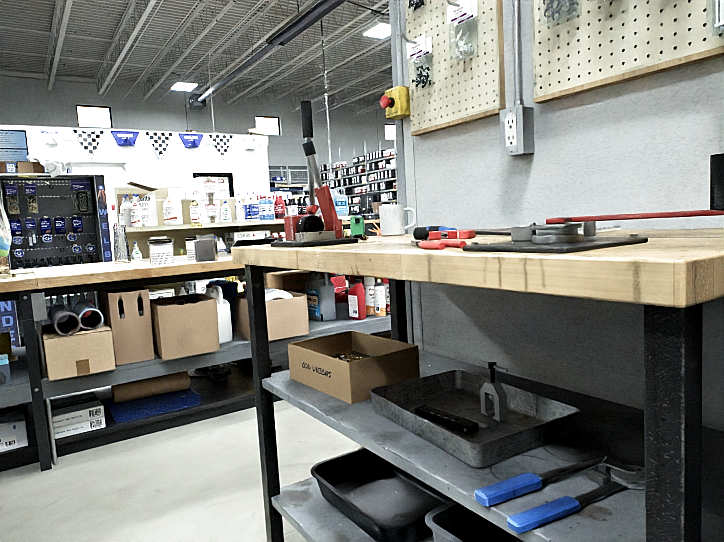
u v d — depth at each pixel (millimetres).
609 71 1104
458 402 1206
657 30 1016
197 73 14035
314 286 3092
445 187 1594
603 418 1070
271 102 15760
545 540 692
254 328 1470
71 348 2174
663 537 548
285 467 2089
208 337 2475
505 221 1413
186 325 2413
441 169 1600
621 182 1135
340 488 1544
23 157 4082
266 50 9830
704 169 997
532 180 1327
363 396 1258
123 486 2011
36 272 2490
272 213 5309
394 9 1702
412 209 1640
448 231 1181
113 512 1826
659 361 533
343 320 3083
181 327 2400
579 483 823
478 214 1492
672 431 529
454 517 1115
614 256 544
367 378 1263
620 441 961
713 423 1030
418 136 1673
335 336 1560
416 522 1229
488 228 1466
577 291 569
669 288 488
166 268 2401
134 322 2360
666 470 538
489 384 1093
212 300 2480
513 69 1340
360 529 1338
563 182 1253
